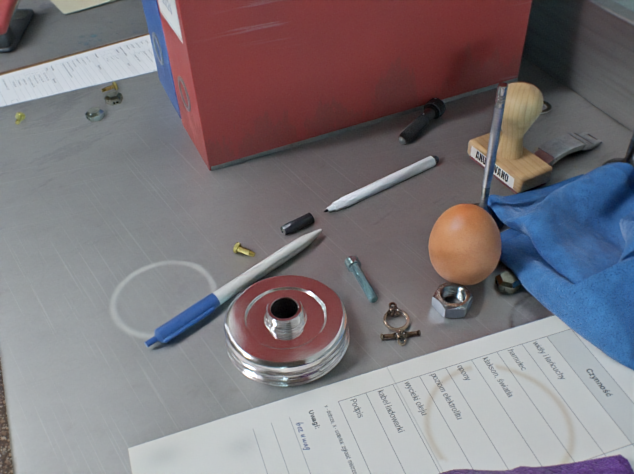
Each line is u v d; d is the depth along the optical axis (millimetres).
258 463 355
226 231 490
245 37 485
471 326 416
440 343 407
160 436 371
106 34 1064
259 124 535
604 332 384
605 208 466
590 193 463
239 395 387
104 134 589
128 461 361
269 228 490
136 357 411
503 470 336
